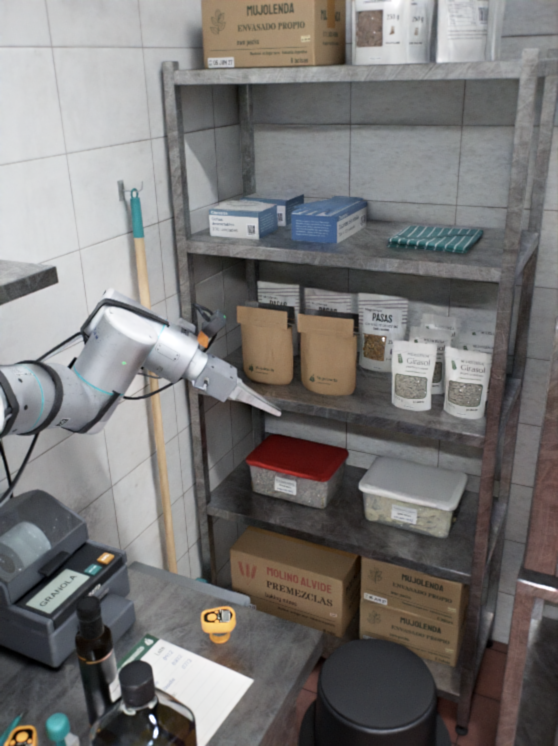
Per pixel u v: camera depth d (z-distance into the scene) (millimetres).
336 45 1721
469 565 1863
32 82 1371
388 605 2103
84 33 1474
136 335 1175
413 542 1958
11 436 1461
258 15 1640
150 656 1167
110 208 1631
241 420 2392
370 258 1632
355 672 1741
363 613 2144
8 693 1108
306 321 1848
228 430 2319
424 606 2043
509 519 2171
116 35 1562
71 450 1636
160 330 1285
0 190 1341
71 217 1521
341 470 2189
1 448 1316
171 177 1784
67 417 1126
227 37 1692
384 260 1619
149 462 1932
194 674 1130
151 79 1693
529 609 1481
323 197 2056
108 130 1585
